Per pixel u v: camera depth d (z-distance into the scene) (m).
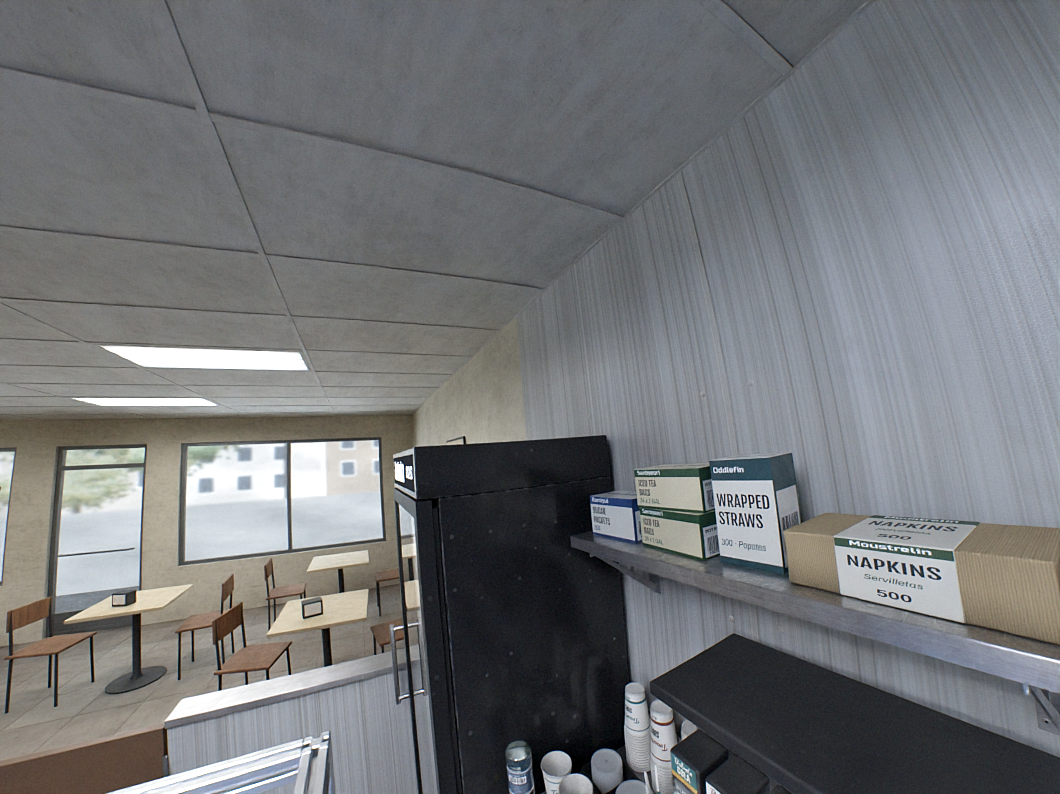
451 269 1.487
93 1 0.459
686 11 0.581
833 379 0.662
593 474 1.221
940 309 0.511
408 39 0.599
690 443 0.990
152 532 4.012
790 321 0.738
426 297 1.724
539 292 1.790
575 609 1.093
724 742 0.513
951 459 0.498
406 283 1.563
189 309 1.522
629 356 1.223
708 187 0.915
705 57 0.668
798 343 0.724
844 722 0.488
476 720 0.889
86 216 0.886
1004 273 0.443
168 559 4.035
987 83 0.442
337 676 1.335
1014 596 0.309
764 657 0.692
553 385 1.690
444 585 0.935
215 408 3.942
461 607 0.939
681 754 0.596
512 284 1.672
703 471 0.740
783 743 0.472
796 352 0.728
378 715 1.363
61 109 0.602
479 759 0.869
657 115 0.810
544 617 1.041
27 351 1.735
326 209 1.030
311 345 2.203
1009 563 0.314
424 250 1.324
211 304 1.508
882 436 0.585
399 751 1.365
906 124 0.534
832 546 0.478
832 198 0.649
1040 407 0.413
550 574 1.078
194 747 1.070
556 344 1.665
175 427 4.344
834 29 0.608
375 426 5.612
